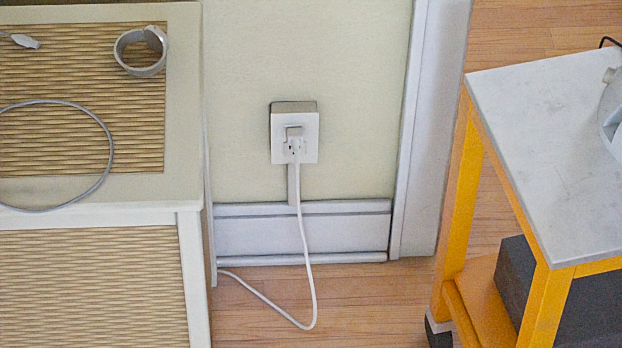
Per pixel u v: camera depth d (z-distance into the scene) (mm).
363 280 2186
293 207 2110
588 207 1510
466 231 1854
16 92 1599
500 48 2528
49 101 1586
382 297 2165
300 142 1924
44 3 1757
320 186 2089
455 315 1908
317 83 1904
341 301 2159
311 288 1996
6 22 1677
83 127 1565
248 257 2190
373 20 1812
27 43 1637
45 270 1609
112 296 1660
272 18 1799
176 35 1666
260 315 2140
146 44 1653
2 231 1545
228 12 1786
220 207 2102
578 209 1508
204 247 1875
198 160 1538
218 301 2156
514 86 1627
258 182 2073
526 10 2595
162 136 1558
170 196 1504
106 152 1541
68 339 1732
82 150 1543
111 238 1566
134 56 1640
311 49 1850
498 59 2510
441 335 2047
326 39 1836
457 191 1775
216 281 2162
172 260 1606
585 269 1493
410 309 2151
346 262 2202
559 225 1493
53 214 1502
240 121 1960
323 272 2195
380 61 1875
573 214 1503
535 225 1494
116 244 1575
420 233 2166
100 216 1525
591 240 1481
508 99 1613
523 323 1603
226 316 2138
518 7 2600
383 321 2136
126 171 1524
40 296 1652
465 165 1734
